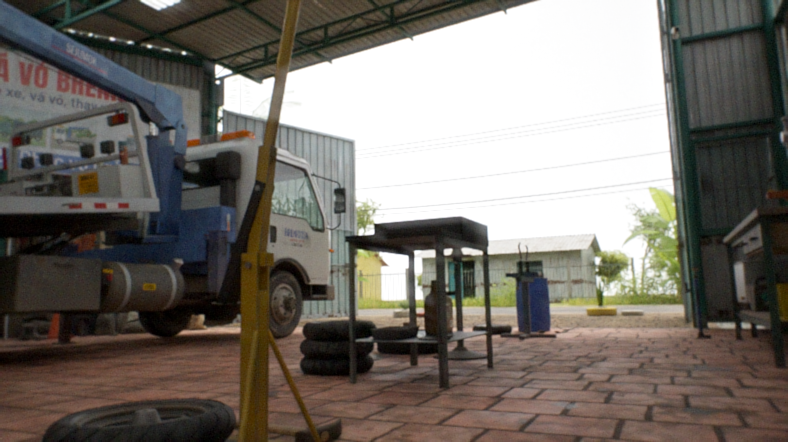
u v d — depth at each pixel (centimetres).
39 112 803.2
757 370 292.1
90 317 778.9
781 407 198.7
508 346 460.8
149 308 473.8
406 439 166.4
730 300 622.8
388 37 979.8
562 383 263.5
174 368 361.2
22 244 766.9
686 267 679.8
